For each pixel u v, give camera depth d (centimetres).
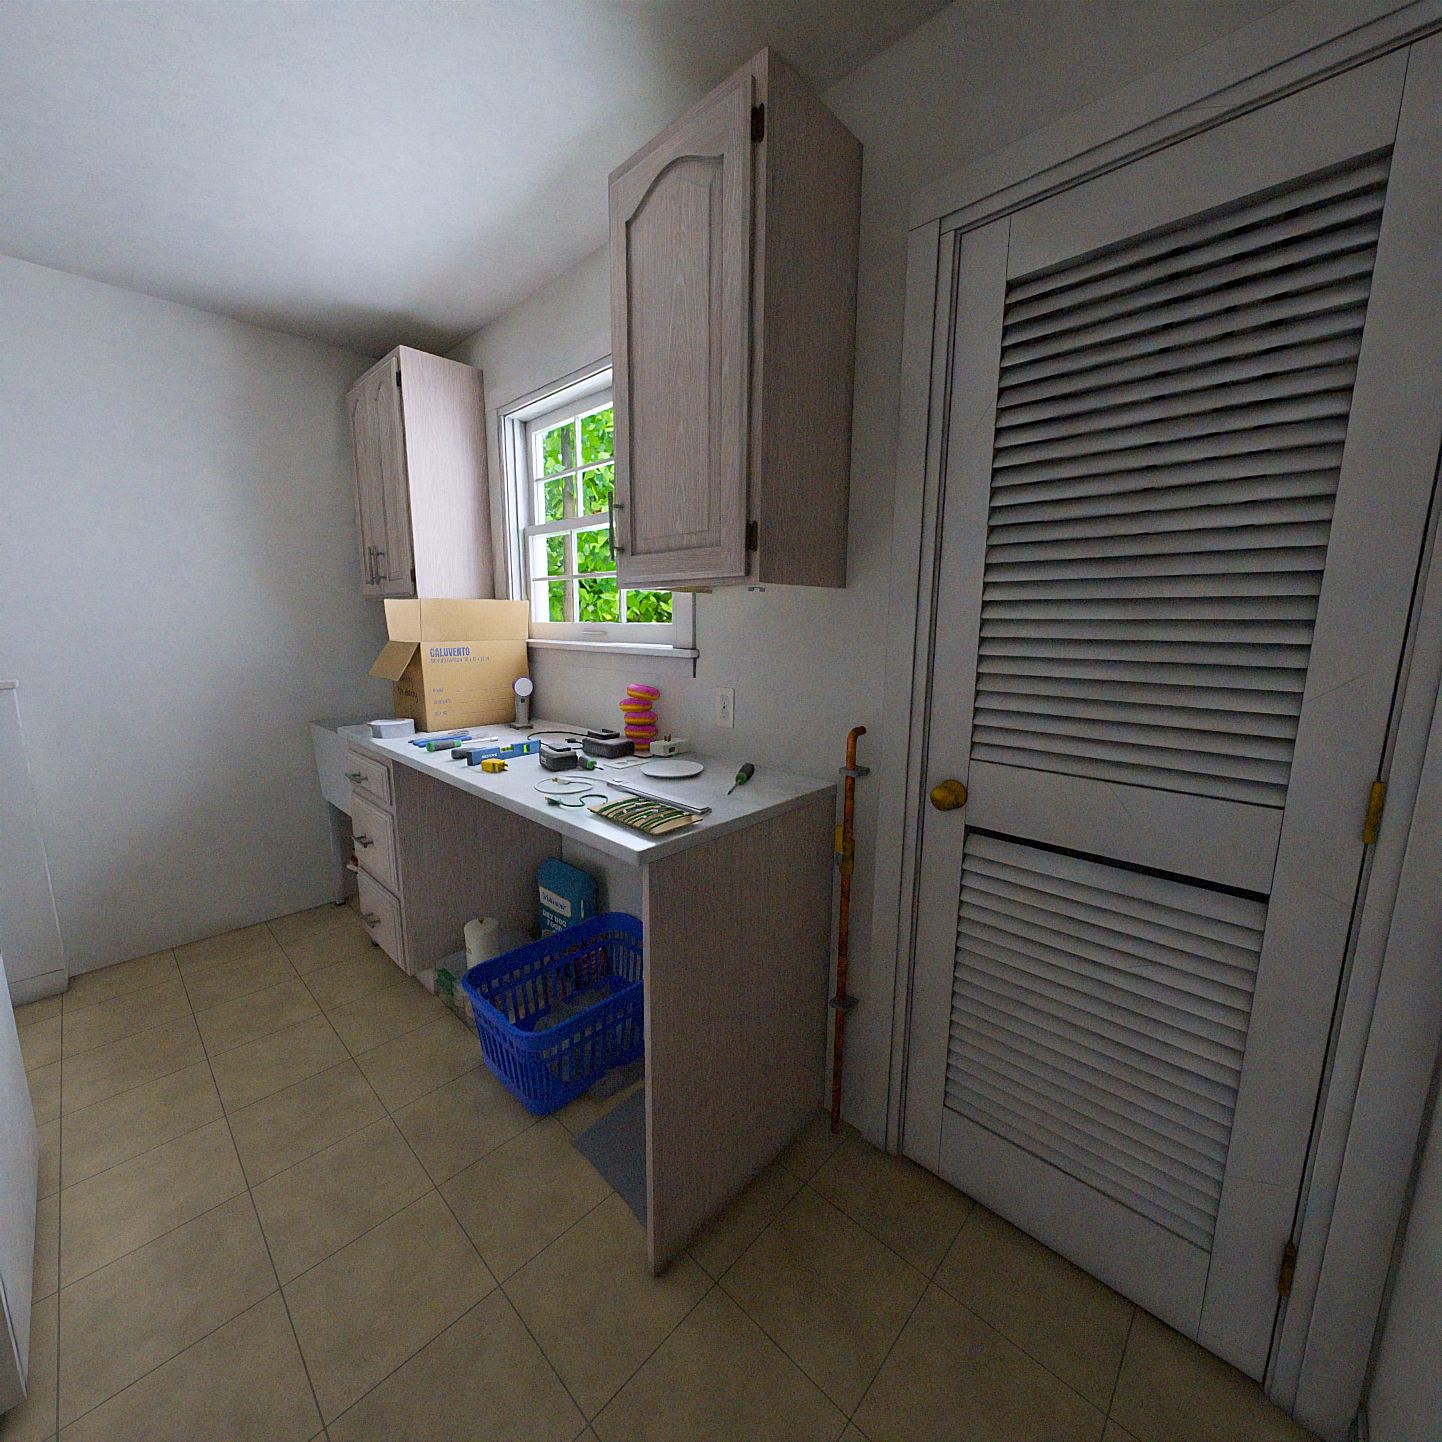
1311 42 83.1
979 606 123.5
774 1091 147.7
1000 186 110.8
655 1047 116.0
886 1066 149.5
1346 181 84.4
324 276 207.0
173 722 238.3
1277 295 133.3
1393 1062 88.9
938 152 119.0
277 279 209.0
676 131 122.7
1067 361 109.6
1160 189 97.0
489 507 255.3
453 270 203.1
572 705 230.1
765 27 119.1
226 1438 99.3
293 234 184.3
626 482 142.4
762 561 121.4
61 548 211.8
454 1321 115.9
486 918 209.9
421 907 208.4
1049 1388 106.2
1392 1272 92.8
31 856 207.8
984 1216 136.7
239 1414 102.3
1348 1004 92.0
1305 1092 97.4
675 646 185.5
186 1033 195.6
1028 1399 104.7
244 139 147.7
